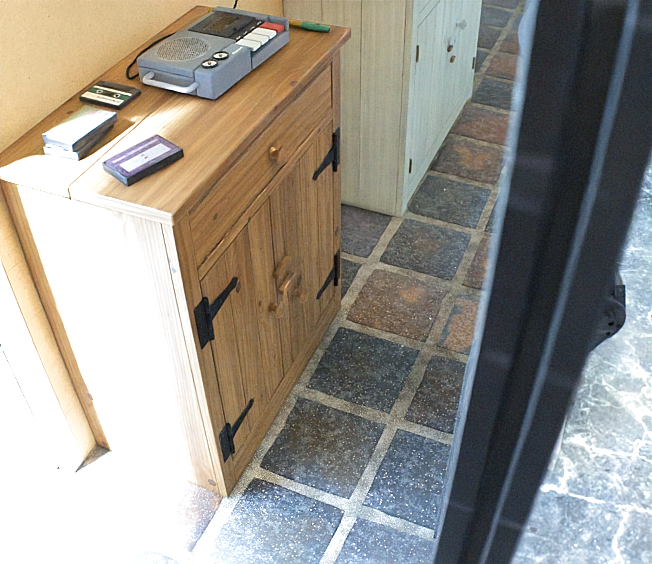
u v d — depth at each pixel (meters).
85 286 1.332
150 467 1.720
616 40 0.187
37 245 1.311
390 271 2.215
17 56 1.193
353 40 2.043
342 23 2.021
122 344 1.408
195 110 1.300
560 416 0.275
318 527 1.608
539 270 0.246
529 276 0.238
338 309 2.083
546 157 0.208
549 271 0.245
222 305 1.373
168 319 1.291
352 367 1.945
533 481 0.307
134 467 1.722
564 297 0.238
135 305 1.305
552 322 0.259
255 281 1.488
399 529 1.605
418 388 1.893
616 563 0.656
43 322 1.461
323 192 1.717
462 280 2.185
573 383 0.261
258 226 1.430
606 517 0.693
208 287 1.300
